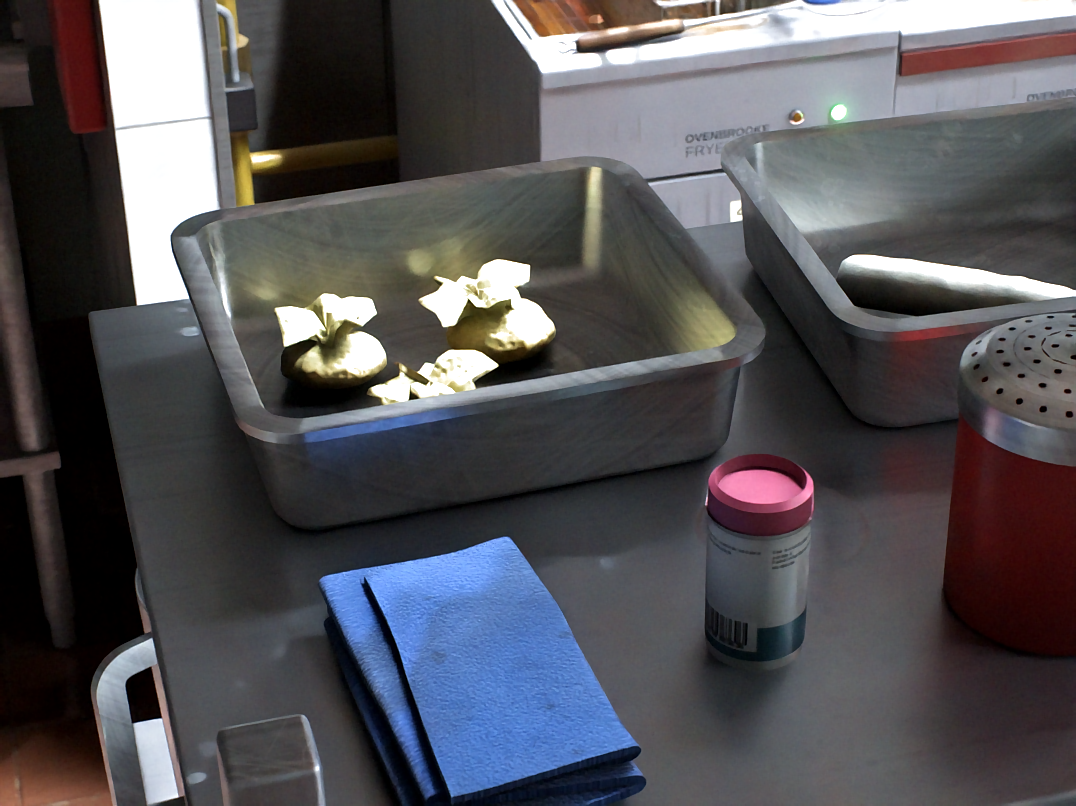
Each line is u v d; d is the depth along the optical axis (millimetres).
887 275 874
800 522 676
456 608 692
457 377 812
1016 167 951
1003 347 687
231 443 821
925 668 700
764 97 2417
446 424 755
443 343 876
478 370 810
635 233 878
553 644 679
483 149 2653
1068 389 728
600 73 2346
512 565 715
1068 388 665
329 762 666
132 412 841
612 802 636
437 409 743
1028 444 666
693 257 833
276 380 854
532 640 680
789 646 699
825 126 932
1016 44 2485
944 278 866
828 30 2400
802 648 710
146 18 2191
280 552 760
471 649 673
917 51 2460
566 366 859
